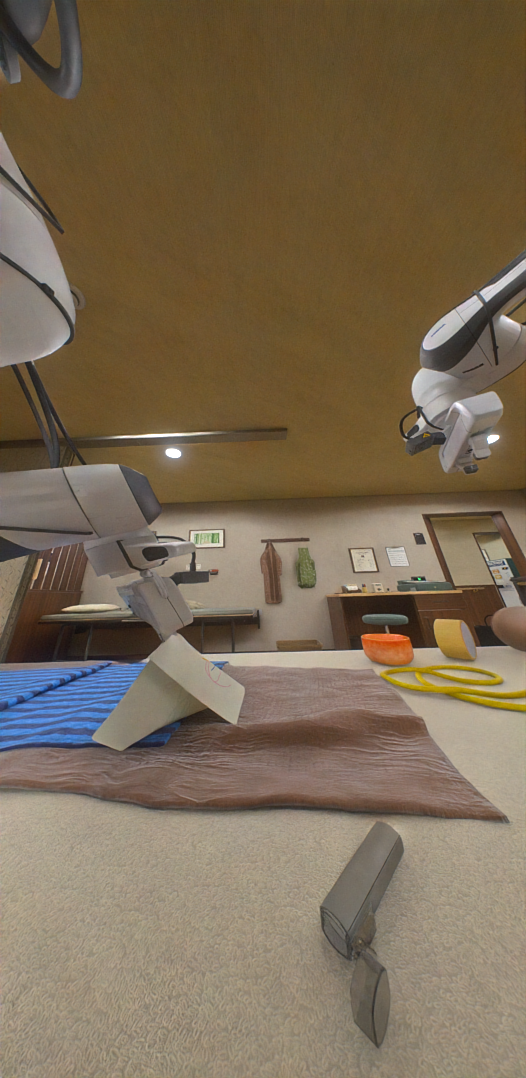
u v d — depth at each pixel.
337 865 0.137
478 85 0.636
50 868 0.140
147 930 0.113
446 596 2.206
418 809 0.166
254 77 0.618
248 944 0.107
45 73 0.100
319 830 0.158
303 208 0.829
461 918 0.113
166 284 1.016
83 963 0.103
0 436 1.895
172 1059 0.081
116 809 0.180
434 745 0.232
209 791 0.187
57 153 0.714
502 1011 0.088
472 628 2.093
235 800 0.179
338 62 0.604
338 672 0.469
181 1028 0.087
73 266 0.953
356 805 0.170
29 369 0.245
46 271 0.174
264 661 0.588
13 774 0.212
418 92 0.643
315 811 0.172
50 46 0.576
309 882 0.129
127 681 0.460
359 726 0.255
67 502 0.204
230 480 2.713
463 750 0.234
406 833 0.154
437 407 0.462
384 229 0.882
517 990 0.092
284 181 0.774
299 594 2.747
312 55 0.595
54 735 0.268
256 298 1.073
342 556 2.910
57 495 0.201
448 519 4.422
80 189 0.777
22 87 0.621
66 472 0.213
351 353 1.331
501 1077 0.076
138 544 0.305
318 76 0.619
